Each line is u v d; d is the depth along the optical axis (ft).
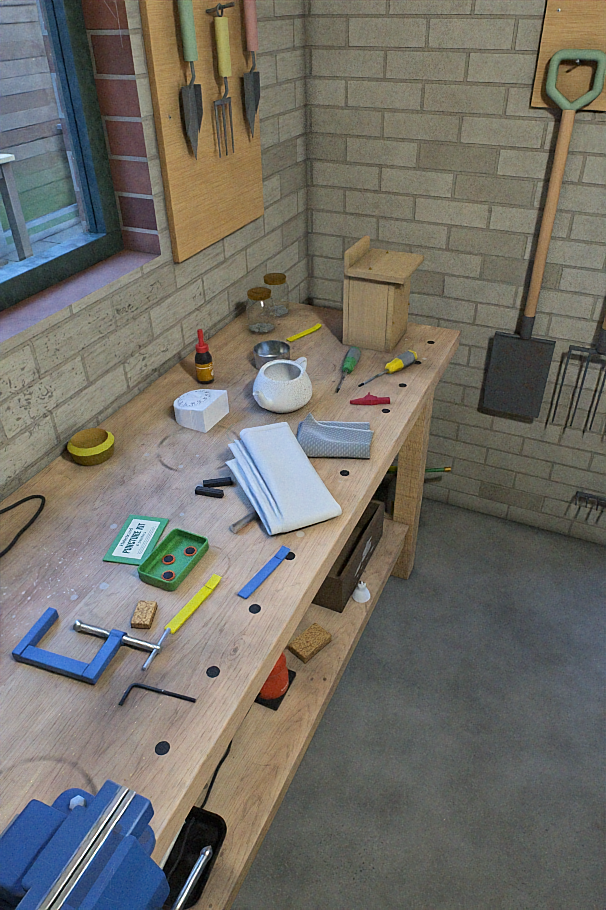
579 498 7.313
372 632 6.564
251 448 3.858
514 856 4.836
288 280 6.777
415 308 6.889
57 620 3.105
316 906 4.590
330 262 7.011
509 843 4.912
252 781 4.534
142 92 4.121
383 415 4.542
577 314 6.211
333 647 5.453
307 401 4.558
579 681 6.057
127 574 3.345
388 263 5.094
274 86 5.589
